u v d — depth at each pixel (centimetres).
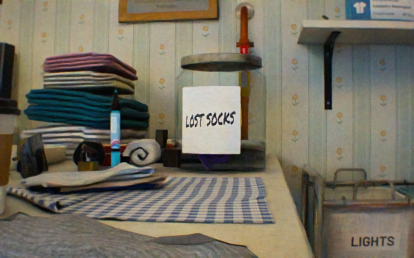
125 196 51.9
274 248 29.7
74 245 22.7
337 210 98.8
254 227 36.2
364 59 134.7
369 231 97.7
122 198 49.8
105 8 144.8
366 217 97.8
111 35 144.6
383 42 129.8
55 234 24.9
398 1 115.4
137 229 35.3
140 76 143.4
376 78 134.3
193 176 74.8
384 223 97.3
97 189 54.9
